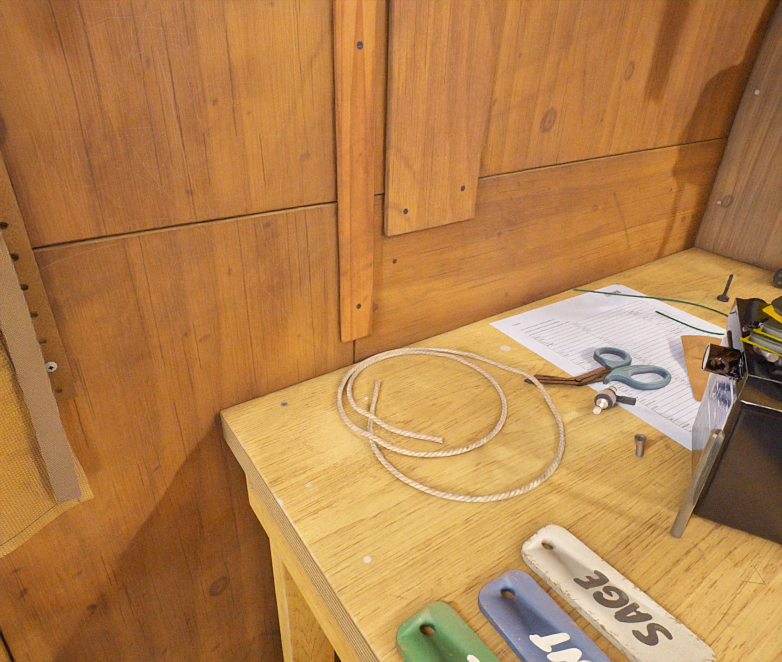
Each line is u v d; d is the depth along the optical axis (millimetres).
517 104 671
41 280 428
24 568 552
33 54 386
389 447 548
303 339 633
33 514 445
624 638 382
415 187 622
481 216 719
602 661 368
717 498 467
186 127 464
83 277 467
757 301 516
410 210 632
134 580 640
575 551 445
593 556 441
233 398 611
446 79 584
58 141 416
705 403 545
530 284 848
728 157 1014
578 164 789
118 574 623
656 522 483
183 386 568
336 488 507
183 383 567
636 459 554
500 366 692
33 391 398
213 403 599
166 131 456
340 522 473
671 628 390
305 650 789
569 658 368
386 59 544
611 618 395
